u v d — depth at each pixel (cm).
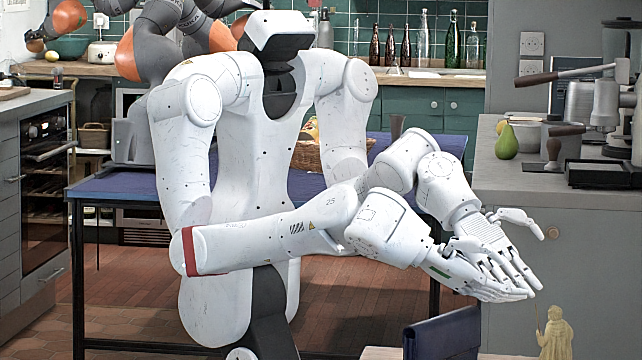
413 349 222.9
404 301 585.8
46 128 527.4
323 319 553.7
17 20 682.8
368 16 706.4
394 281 622.1
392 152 235.5
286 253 226.0
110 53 688.3
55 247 544.6
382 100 655.4
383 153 235.3
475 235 227.7
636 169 334.7
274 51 255.5
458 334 230.8
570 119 417.1
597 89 336.9
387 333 534.8
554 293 332.9
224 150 259.6
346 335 530.8
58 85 634.9
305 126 501.0
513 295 217.7
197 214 239.6
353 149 268.9
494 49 494.0
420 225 216.0
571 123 384.6
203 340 263.2
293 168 487.8
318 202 221.6
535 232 226.7
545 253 331.6
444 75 664.3
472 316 233.9
